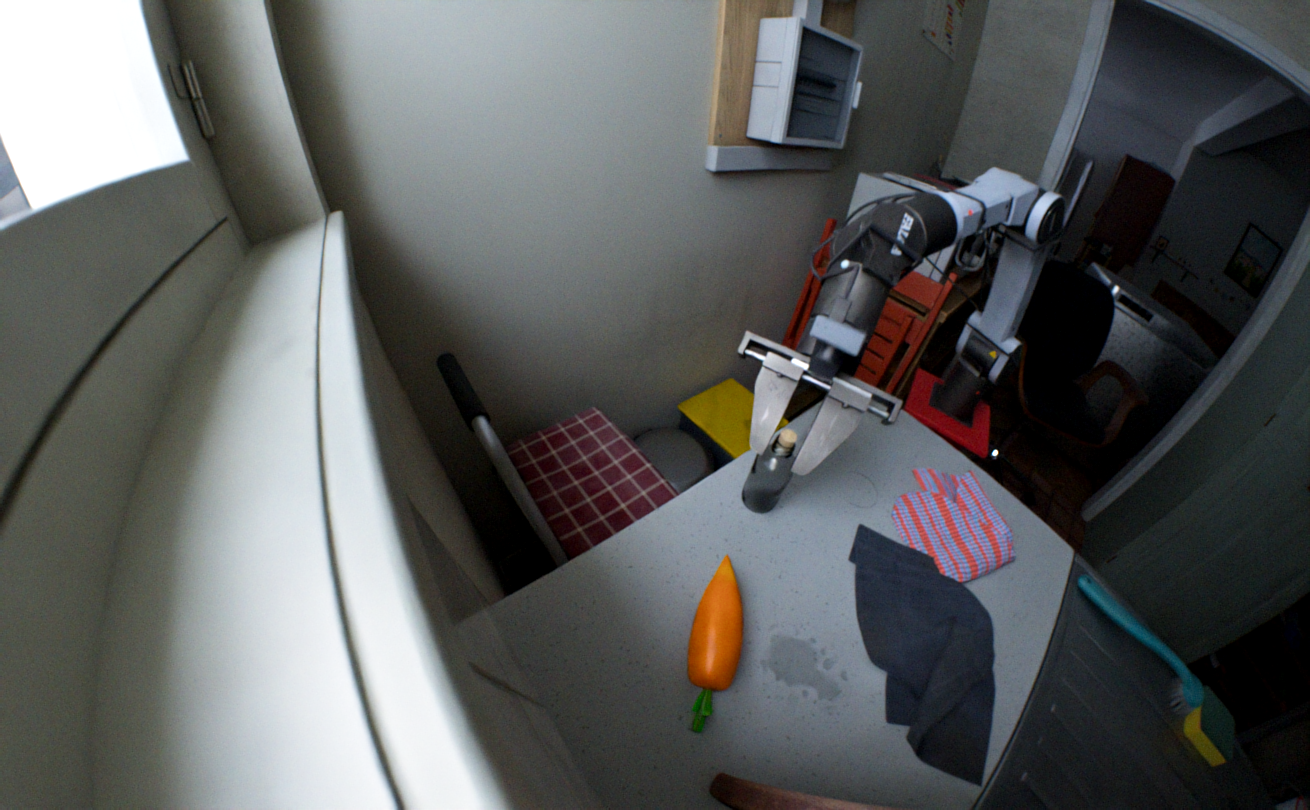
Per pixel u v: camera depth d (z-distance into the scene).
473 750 0.058
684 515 0.381
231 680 0.059
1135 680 0.192
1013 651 0.252
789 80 0.538
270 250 0.283
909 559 0.330
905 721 0.232
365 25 0.290
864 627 0.289
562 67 0.447
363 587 0.078
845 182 0.977
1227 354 0.526
